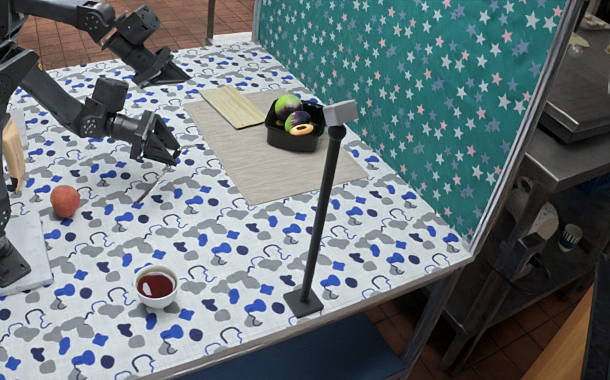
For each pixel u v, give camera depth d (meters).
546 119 1.251
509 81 0.980
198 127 1.435
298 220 1.192
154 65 1.078
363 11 1.339
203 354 0.884
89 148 1.305
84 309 0.917
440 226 1.237
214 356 0.898
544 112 1.252
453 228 1.233
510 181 1.038
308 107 1.490
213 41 3.028
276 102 1.441
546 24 0.865
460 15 1.048
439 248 1.176
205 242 1.100
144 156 1.122
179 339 0.901
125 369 0.835
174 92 1.580
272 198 1.236
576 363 0.809
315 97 1.658
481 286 1.729
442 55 1.128
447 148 1.189
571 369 0.820
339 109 0.715
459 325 1.585
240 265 1.062
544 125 1.262
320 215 0.846
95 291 0.955
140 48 1.078
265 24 1.859
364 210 1.249
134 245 1.064
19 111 1.377
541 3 0.861
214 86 1.638
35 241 1.007
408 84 1.257
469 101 1.092
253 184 1.268
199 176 1.271
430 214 1.268
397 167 1.376
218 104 1.531
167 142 1.166
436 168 1.240
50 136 1.326
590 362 0.709
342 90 1.521
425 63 1.184
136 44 1.052
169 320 0.930
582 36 2.085
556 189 1.125
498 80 1.005
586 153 1.226
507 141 1.023
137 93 1.552
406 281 1.083
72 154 1.277
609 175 2.277
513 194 1.992
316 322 0.996
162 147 1.102
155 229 1.109
